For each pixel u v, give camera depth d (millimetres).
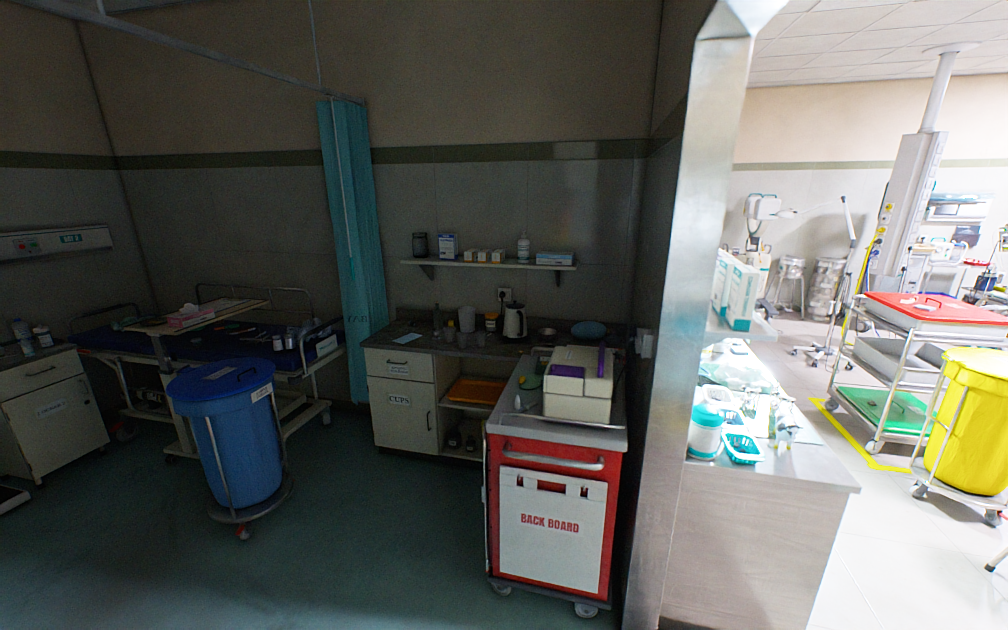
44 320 2894
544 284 2670
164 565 2058
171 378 2557
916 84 4883
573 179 2427
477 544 2160
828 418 3268
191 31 2746
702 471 1445
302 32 2563
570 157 2394
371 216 2675
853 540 2162
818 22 3132
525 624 1767
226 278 3322
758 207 5012
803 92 5172
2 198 2650
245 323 3112
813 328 5253
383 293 2923
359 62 2533
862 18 3062
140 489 2576
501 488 1612
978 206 5045
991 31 3360
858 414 2968
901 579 1949
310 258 3060
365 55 2511
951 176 5060
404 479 2641
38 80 2776
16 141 2696
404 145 2624
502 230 2629
